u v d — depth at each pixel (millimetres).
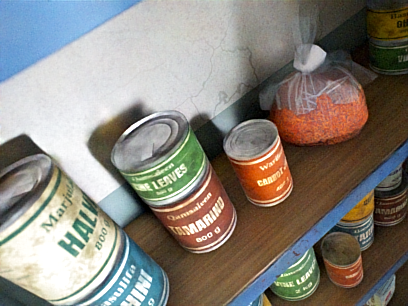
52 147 410
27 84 364
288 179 422
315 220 387
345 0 579
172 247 446
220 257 402
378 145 434
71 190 277
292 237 383
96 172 458
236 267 383
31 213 236
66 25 155
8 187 274
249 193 429
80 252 274
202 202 363
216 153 569
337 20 590
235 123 562
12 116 370
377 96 509
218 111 531
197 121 516
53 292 277
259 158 370
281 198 426
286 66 570
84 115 414
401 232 679
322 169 443
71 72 384
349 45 639
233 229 425
